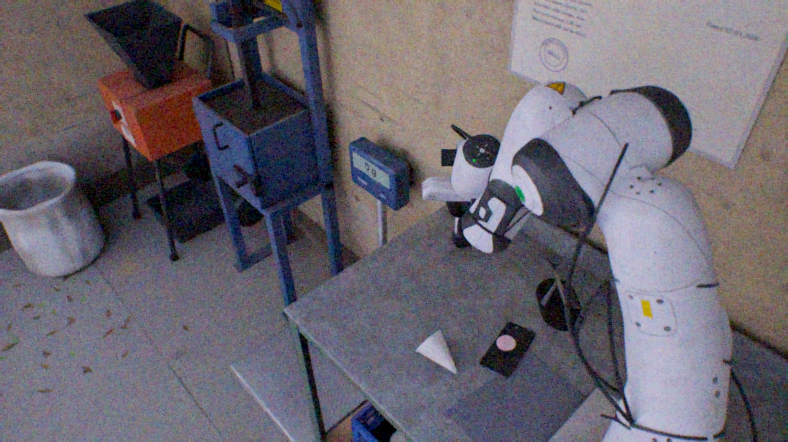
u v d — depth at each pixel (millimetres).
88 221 2571
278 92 2107
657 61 1070
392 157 1765
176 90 2332
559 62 1231
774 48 918
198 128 2452
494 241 1043
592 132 668
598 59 1159
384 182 1771
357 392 2043
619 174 665
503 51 1337
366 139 1842
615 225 659
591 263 1387
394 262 1450
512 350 1232
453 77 1501
